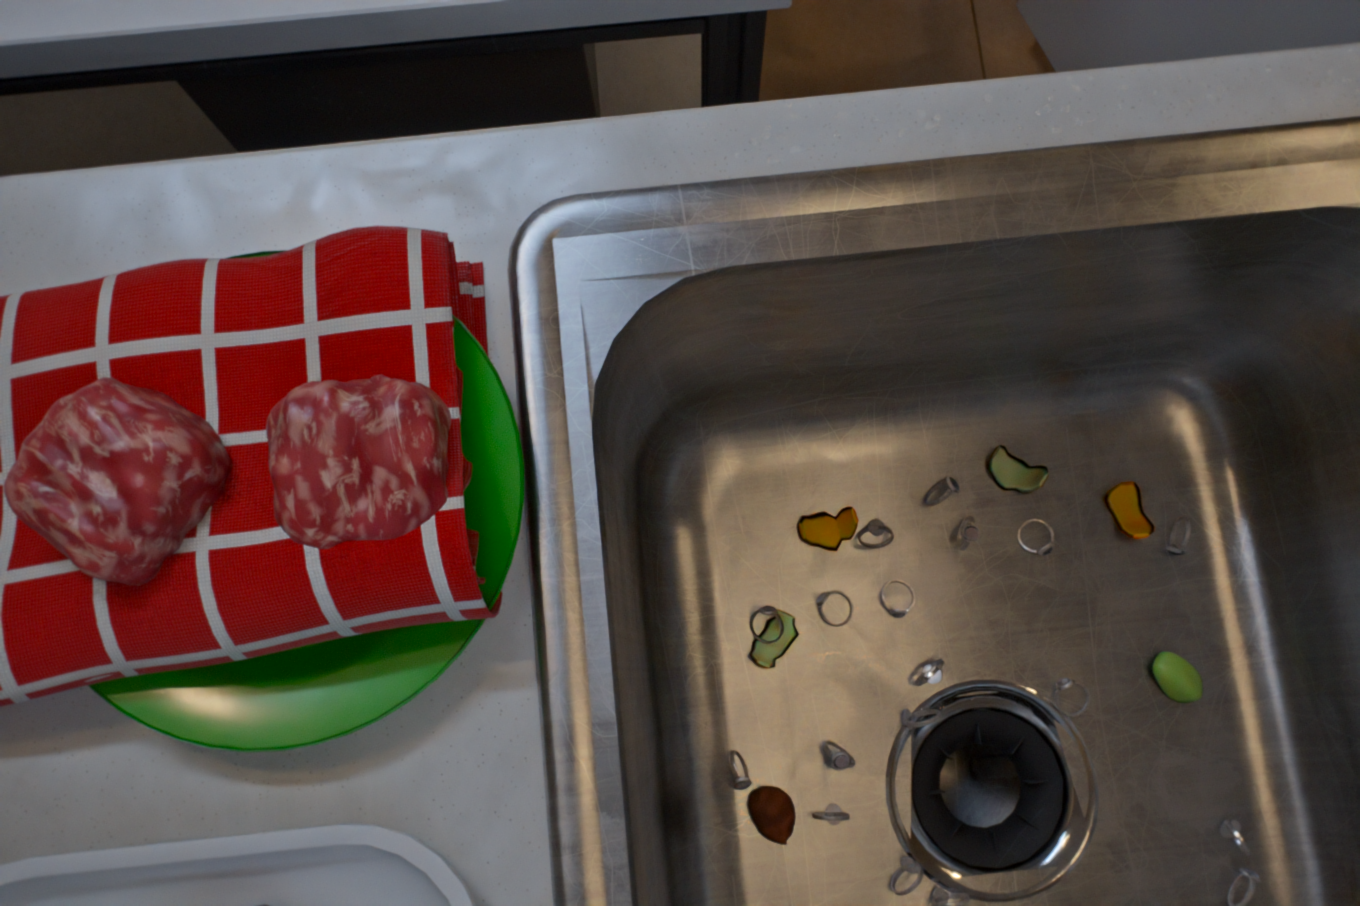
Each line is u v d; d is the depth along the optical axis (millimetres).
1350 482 557
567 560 432
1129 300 544
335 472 380
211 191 469
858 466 647
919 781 623
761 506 643
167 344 419
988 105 474
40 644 393
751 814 599
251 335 418
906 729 618
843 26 1493
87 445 378
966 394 644
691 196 461
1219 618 627
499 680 428
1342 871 587
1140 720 618
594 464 441
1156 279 519
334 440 381
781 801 598
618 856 411
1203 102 474
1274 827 604
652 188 463
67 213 467
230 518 392
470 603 391
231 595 385
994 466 642
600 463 447
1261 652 621
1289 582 612
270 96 1043
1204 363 631
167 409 390
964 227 460
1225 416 641
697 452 646
